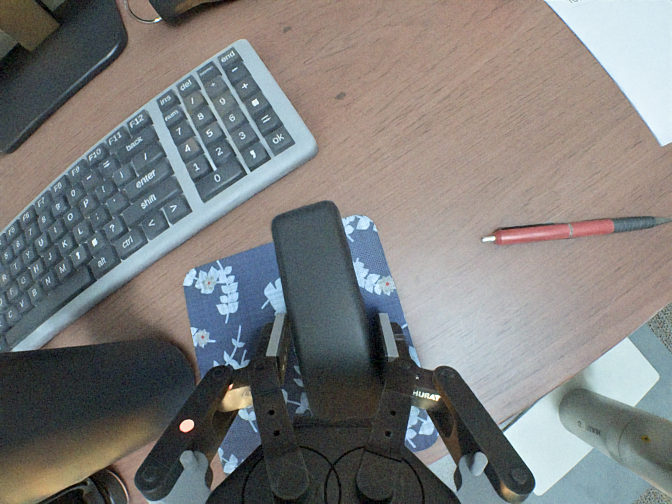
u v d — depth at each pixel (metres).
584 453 0.500
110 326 0.238
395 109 0.227
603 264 0.182
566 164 0.198
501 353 0.185
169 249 0.233
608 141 0.195
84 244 0.234
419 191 0.213
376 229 0.211
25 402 0.097
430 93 0.225
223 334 0.217
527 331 0.184
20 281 0.240
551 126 0.204
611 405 0.418
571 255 0.187
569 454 0.505
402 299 0.202
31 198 0.285
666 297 0.170
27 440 0.091
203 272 0.228
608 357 0.524
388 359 0.143
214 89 0.232
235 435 0.202
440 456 0.180
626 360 0.516
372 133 0.227
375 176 0.220
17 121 0.301
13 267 0.243
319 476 0.092
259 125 0.221
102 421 0.127
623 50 0.202
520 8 0.225
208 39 0.276
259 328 0.213
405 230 0.209
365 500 0.081
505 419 0.177
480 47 0.225
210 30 0.278
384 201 0.216
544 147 0.202
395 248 0.208
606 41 0.206
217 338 0.217
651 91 0.193
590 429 0.425
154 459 0.094
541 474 0.508
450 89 0.222
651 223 0.172
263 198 0.233
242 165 0.225
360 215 0.215
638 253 0.179
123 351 0.168
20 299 0.237
